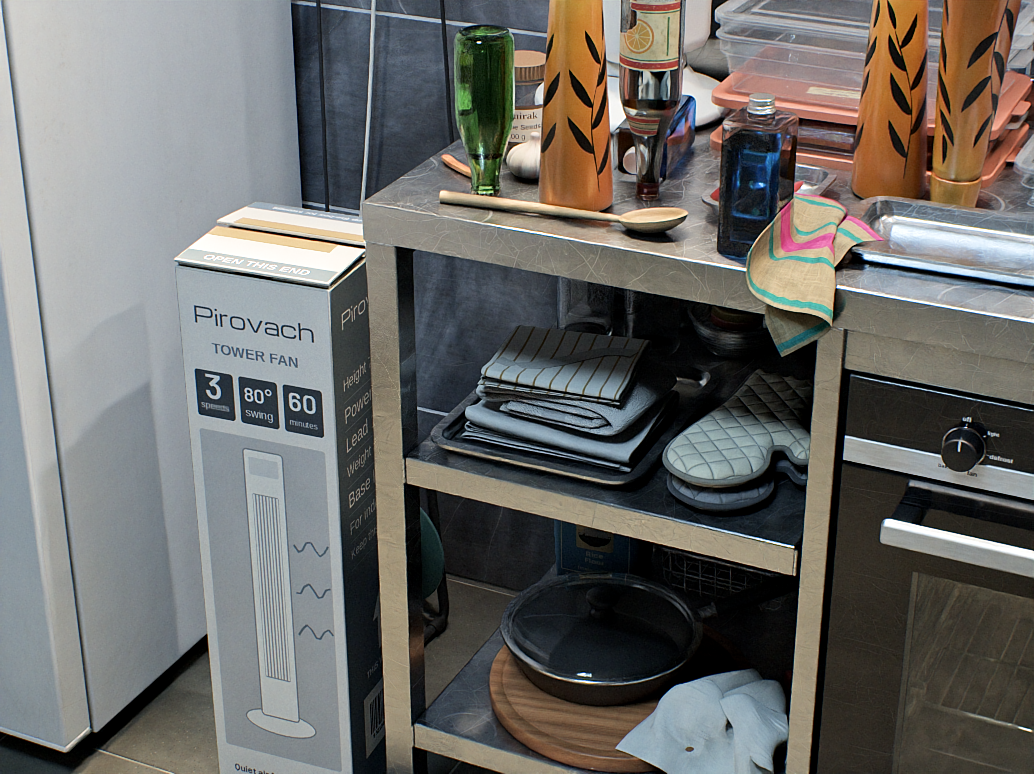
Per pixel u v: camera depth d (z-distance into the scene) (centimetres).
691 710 234.5
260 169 273.7
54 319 237.3
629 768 232.6
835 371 195.7
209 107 259.1
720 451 214.4
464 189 216.0
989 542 191.1
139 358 255.5
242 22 262.3
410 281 218.0
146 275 253.3
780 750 237.0
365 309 226.9
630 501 215.6
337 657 239.2
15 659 254.3
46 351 237.9
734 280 196.3
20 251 228.9
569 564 269.8
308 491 229.9
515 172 217.6
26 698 256.6
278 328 221.4
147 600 268.6
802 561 206.7
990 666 237.0
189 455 271.2
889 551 201.6
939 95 203.7
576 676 237.6
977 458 190.5
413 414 225.3
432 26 267.9
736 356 247.7
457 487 223.5
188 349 227.6
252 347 223.9
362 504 235.5
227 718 250.8
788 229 198.4
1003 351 186.6
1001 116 217.6
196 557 278.2
